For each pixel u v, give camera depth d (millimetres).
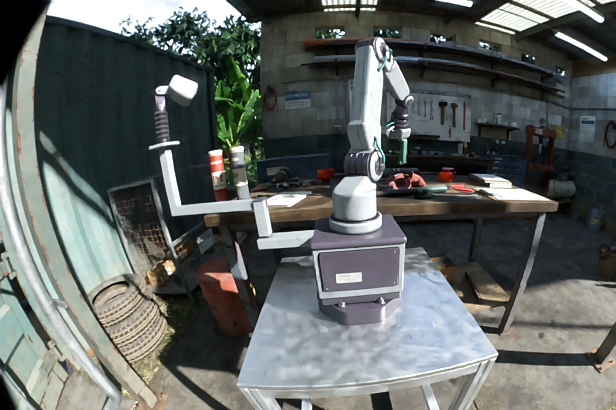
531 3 1596
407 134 760
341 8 2320
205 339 1185
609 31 1414
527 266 1050
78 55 518
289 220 804
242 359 1092
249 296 967
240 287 938
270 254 2308
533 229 984
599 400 666
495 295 1282
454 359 425
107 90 914
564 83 2849
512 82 2778
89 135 861
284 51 2470
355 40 2364
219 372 982
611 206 2557
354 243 473
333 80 2718
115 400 510
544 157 3353
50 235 334
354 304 540
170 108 1778
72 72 537
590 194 2973
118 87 1034
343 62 2455
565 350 1024
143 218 1559
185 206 455
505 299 1237
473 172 3393
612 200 2527
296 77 2644
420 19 2429
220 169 749
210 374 957
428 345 467
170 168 425
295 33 2381
